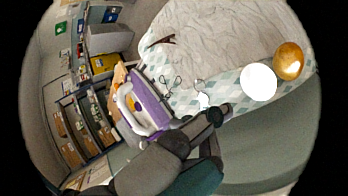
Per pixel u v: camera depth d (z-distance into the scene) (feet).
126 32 4.314
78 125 3.476
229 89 0.618
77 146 3.273
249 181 0.326
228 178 0.498
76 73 4.489
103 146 4.781
